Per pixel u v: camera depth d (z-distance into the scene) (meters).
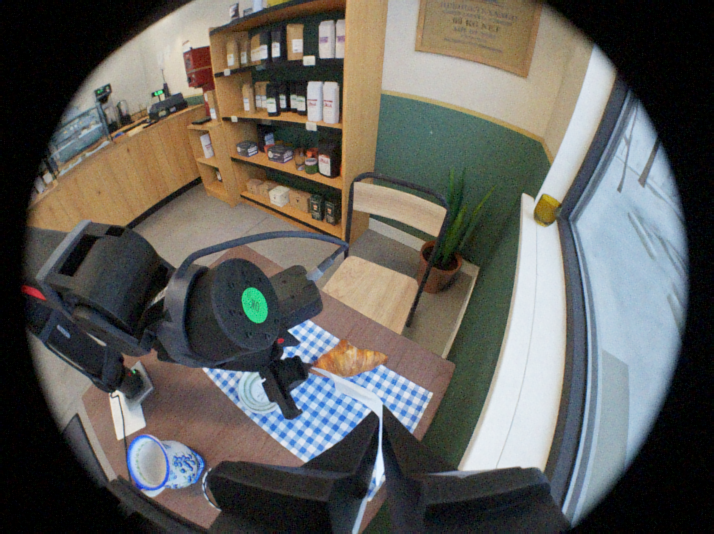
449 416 0.562
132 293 0.113
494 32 0.597
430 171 1.314
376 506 0.286
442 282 1.387
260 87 1.272
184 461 0.248
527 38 0.533
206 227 1.872
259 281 0.159
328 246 1.748
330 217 1.678
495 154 1.026
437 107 1.031
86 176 1.168
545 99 0.690
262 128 1.579
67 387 0.787
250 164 1.633
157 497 0.230
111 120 1.849
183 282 0.122
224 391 0.402
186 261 0.121
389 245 1.782
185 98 2.011
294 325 0.211
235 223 1.906
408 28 0.782
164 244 1.726
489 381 0.449
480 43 0.672
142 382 0.369
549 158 0.633
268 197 1.920
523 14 0.457
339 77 1.157
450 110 1.005
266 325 0.150
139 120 2.188
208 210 2.042
